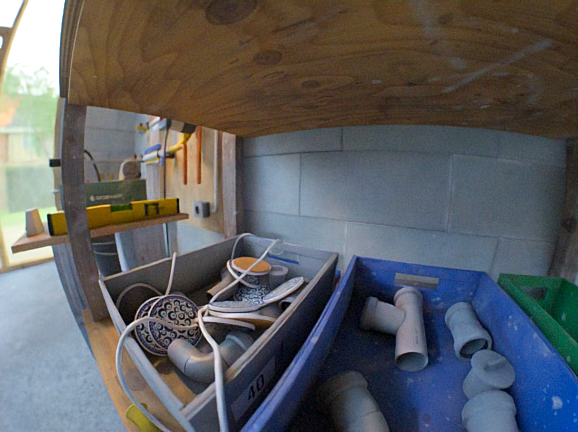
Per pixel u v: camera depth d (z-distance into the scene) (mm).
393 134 422
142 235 451
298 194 587
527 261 257
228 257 509
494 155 292
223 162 640
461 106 224
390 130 425
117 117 1134
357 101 298
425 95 227
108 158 1137
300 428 135
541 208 229
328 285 377
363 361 226
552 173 201
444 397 133
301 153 563
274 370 190
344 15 113
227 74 218
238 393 130
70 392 191
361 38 140
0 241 438
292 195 598
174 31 121
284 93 286
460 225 361
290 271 487
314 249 444
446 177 369
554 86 73
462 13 70
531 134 208
